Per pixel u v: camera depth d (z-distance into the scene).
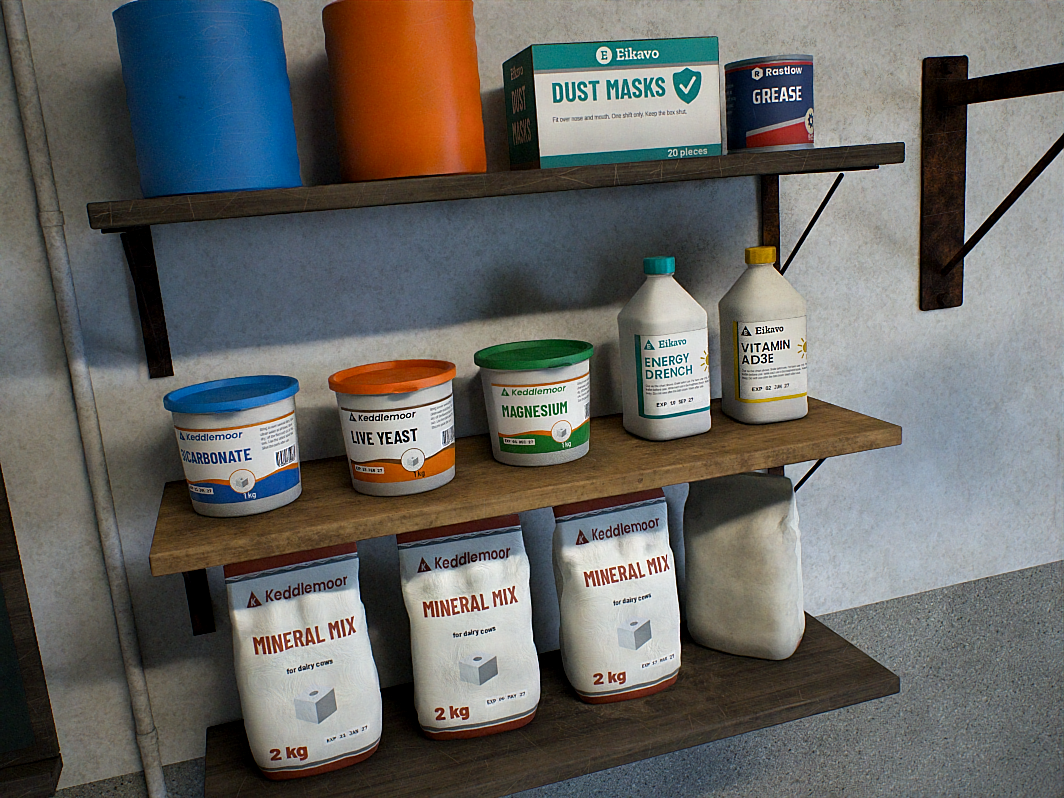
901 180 1.303
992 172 1.344
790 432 1.086
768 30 1.204
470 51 0.937
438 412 0.964
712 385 1.276
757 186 1.240
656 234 1.211
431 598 1.056
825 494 1.364
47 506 1.058
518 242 1.160
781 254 1.270
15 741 1.079
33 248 1.005
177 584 1.116
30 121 0.964
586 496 0.974
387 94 0.902
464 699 1.074
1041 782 1.604
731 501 1.199
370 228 1.105
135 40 0.848
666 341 1.062
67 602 1.083
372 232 1.106
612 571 1.109
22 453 1.040
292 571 1.029
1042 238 1.392
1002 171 1.349
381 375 1.014
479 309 1.161
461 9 0.920
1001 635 1.515
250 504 0.940
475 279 1.153
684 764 1.380
